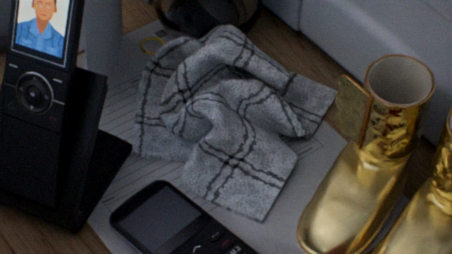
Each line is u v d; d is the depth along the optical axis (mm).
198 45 703
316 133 700
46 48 556
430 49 664
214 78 691
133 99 715
